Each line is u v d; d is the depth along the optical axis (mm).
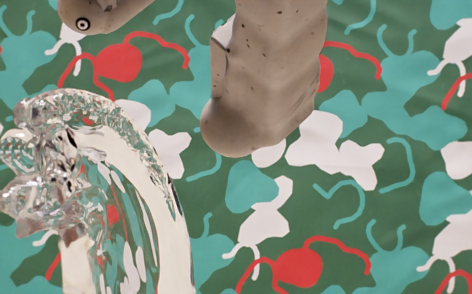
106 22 286
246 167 901
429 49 894
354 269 893
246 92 250
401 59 895
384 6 897
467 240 887
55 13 916
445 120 891
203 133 264
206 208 903
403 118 894
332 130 897
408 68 894
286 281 897
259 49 229
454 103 891
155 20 910
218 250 901
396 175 893
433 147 891
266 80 237
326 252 895
